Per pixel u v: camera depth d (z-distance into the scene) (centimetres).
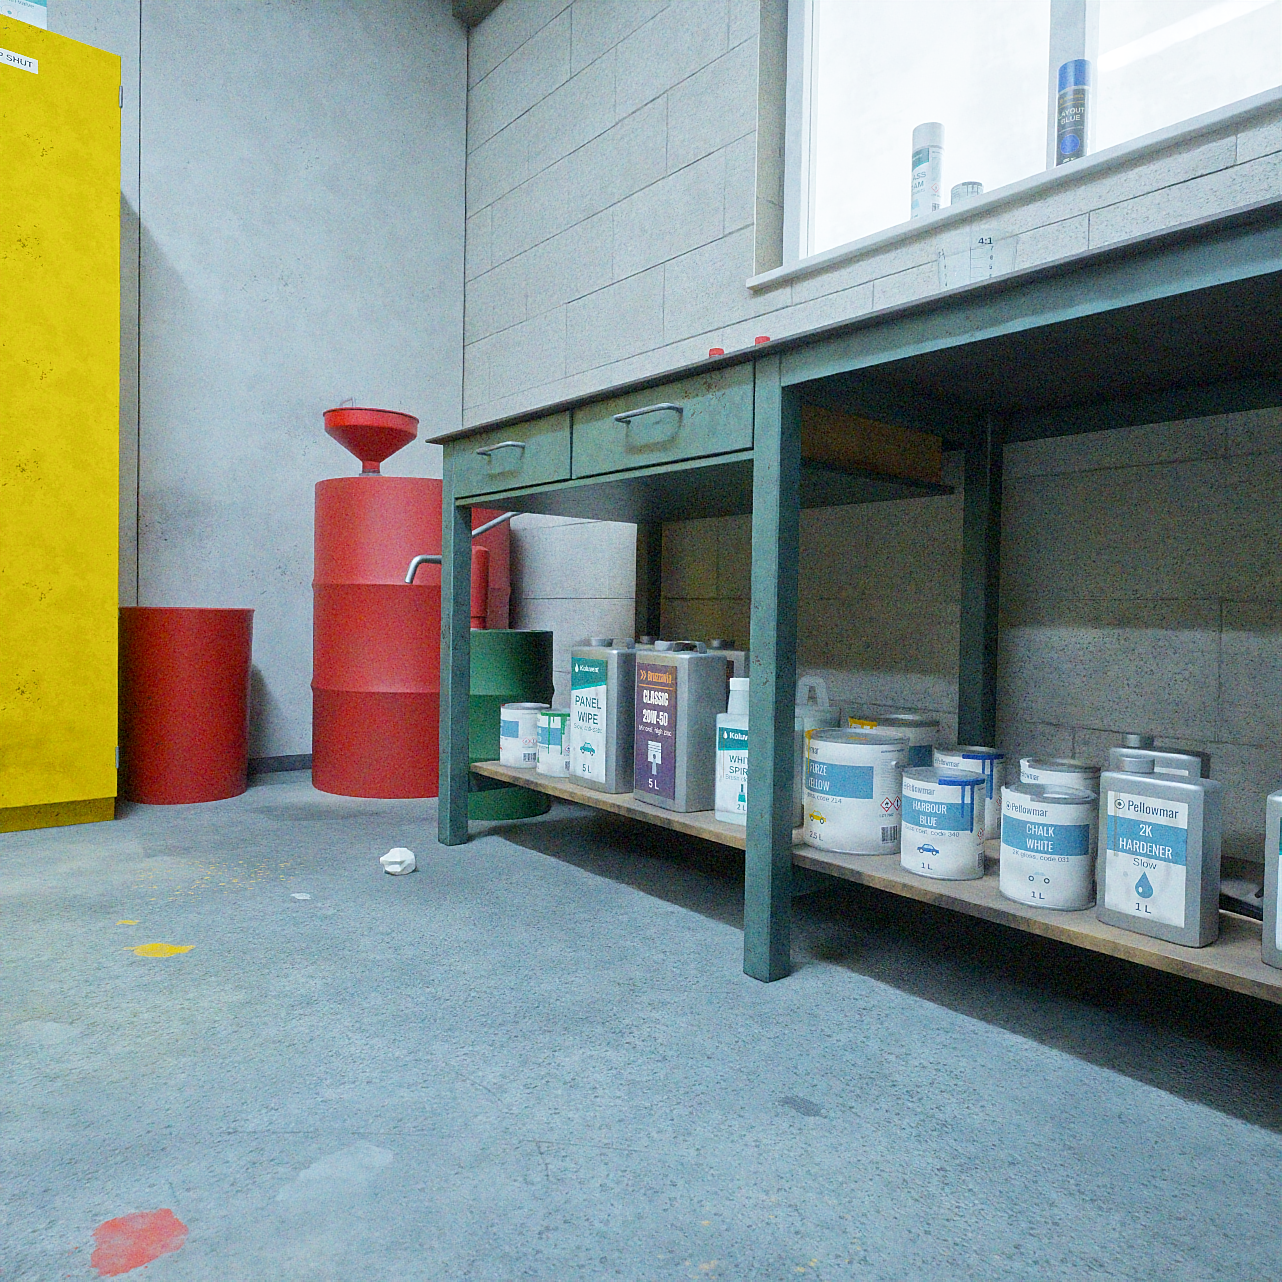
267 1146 88.7
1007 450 171.1
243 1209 79.4
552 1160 87.3
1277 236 82.8
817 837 135.0
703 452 139.6
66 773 210.8
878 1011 121.6
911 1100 99.3
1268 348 122.9
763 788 130.3
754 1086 101.7
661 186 245.9
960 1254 75.4
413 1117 94.2
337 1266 72.8
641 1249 75.3
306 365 291.0
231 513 277.7
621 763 172.6
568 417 166.6
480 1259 73.8
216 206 272.5
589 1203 81.1
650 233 249.4
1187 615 147.8
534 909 160.5
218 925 149.6
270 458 284.7
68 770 211.1
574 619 276.3
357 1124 92.8
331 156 294.2
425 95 314.4
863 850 131.5
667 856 197.0
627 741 173.2
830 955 141.3
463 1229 77.4
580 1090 100.1
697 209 235.2
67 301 208.3
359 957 137.0
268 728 286.6
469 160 324.8
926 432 157.8
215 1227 77.0
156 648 236.5
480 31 318.7
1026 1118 96.2
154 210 262.0
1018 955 142.7
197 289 269.9
